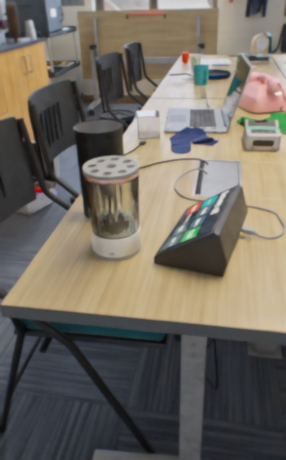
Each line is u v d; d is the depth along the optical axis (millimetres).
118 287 700
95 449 1227
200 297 671
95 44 4504
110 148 822
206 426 1282
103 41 4475
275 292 677
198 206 863
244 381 1426
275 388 1397
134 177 709
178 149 1300
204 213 795
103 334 1022
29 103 1386
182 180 1090
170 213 929
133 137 1429
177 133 1438
